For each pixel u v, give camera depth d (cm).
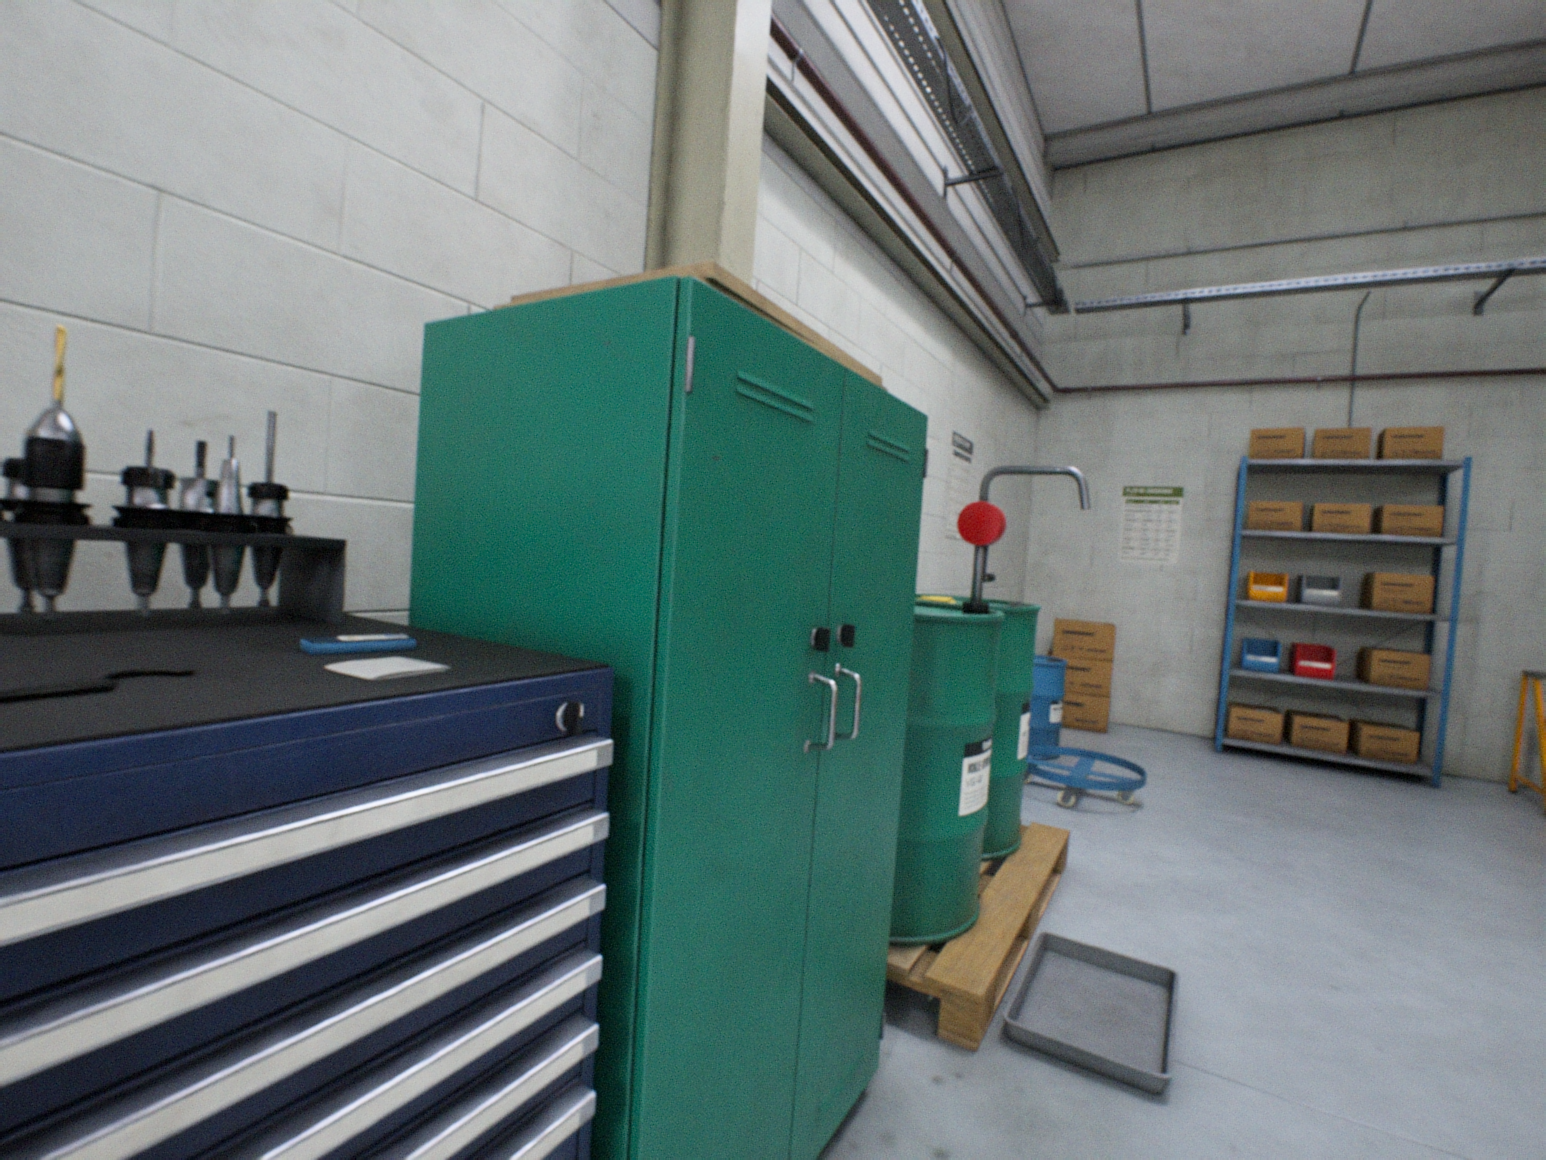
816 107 245.2
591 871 78.2
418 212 127.6
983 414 449.0
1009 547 535.0
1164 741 500.1
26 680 52.4
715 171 175.2
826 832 120.0
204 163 99.3
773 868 105.2
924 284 335.1
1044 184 555.8
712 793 90.2
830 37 249.9
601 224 165.6
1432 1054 171.5
